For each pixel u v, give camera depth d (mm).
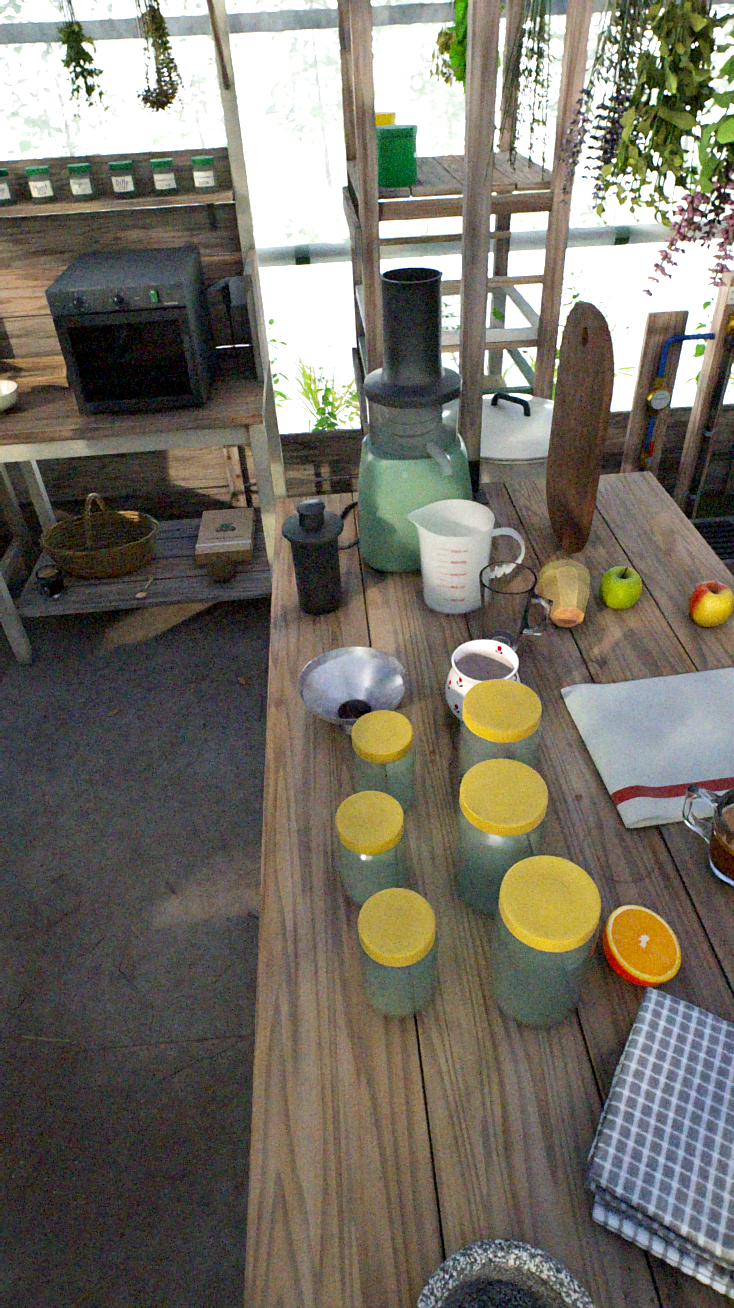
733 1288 546
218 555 2544
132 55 5990
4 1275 1292
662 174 659
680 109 614
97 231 2295
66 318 1938
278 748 1002
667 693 1042
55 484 2991
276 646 1166
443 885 833
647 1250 580
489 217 1206
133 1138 1440
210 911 1809
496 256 2414
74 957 1731
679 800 900
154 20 1828
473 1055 694
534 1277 506
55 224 2274
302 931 798
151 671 2500
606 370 1062
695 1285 563
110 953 1735
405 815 909
